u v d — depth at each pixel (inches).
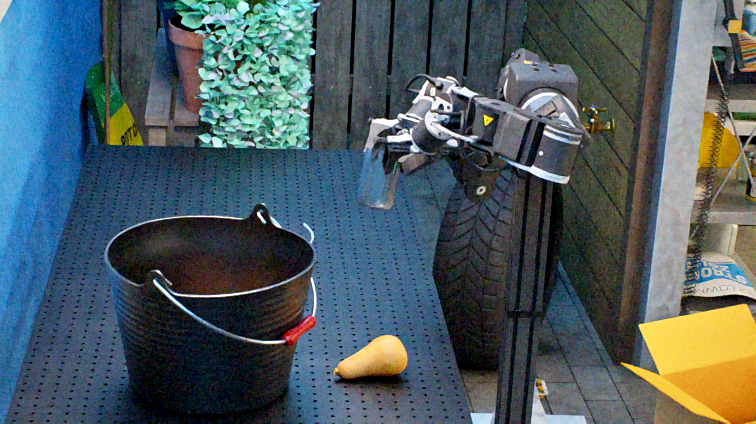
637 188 171.24
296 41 155.46
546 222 112.00
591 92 191.10
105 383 101.07
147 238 103.12
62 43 174.82
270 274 104.48
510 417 117.26
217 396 96.49
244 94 151.98
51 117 164.32
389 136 103.23
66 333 107.68
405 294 116.55
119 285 95.50
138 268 102.59
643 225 172.82
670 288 172.23
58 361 103.67
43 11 153.97
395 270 120.73
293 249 102.97
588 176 192.02
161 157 142.81
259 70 151.95
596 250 187.47
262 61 152.97
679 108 165.10
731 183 185.71
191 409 96.91
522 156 96.64
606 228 182.85
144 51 229.45
